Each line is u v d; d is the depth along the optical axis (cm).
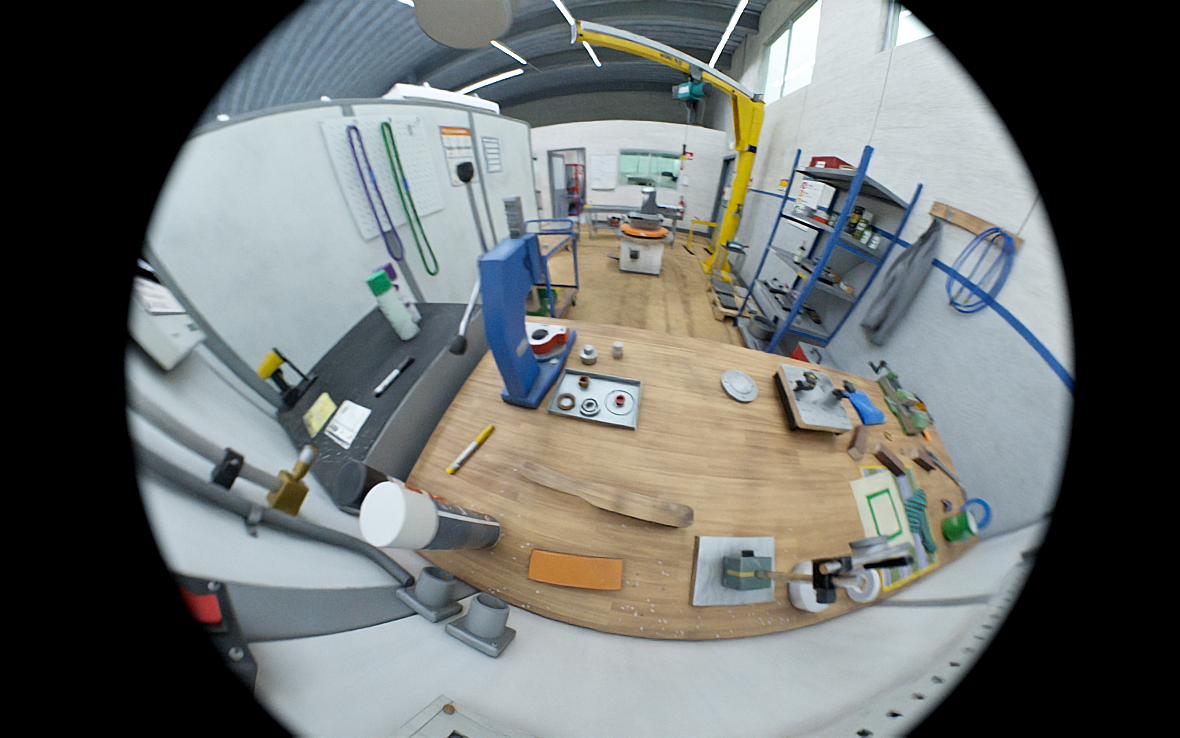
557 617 22.7
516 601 23.9
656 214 246.6
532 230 219.7
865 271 82.2
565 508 35.3
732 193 229.1
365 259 67.7
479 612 14.0
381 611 8.9
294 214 28.3
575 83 388.9
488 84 279.0
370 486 17.7
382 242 73.6
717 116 330.8
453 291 135.9
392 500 13.9
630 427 45.4
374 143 43.9
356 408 35.9
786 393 46.2
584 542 31.4
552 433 45.5
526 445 43.4
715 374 56.4
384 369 44.5
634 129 340.7
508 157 139.4
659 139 348.2
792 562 24.7
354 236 58.0
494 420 47.1
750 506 33.6
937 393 37.0
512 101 443.2
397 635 7.5
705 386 53.7
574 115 526.9
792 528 29.1
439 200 96.7
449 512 20.5
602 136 365.4
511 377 42.8
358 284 68.0
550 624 21.1
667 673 11.8
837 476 34.0
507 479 38.4
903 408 39.0
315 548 9.6
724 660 13.0
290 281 36.0
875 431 39.8
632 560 29.2
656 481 38.5
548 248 157.2
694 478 38.5
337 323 61.7
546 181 472.9
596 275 298.1
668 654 16.0
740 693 6.7
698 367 58.2
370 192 55.4
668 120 491.8
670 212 351.8
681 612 22.7
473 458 40.8
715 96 314.1
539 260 40.0
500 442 43.6
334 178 36.9
